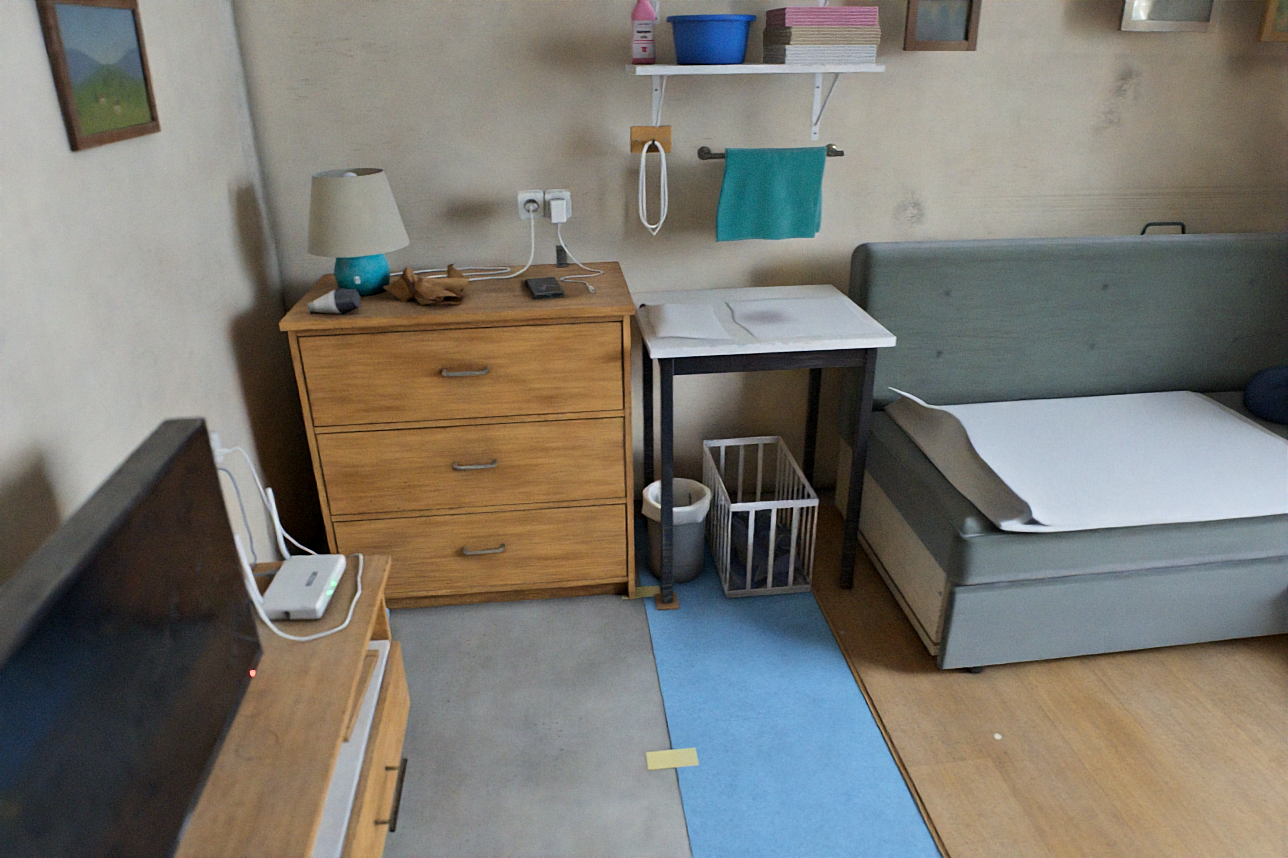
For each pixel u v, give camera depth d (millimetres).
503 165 2380
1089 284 2380
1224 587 1977
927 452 2142
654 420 2756
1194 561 1930
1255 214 2679
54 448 1284
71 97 1341
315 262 2434
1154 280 2396
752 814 1685
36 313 1255
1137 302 2419
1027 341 2434
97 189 1447
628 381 2089
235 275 2088
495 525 2215
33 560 871
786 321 2158
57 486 1286
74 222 1370
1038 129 2494
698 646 2166
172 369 1712
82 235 1394
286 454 2412
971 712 1921
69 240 1353
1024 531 1848
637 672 2082
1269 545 1933
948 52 2377
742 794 1732
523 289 2137
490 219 2438
